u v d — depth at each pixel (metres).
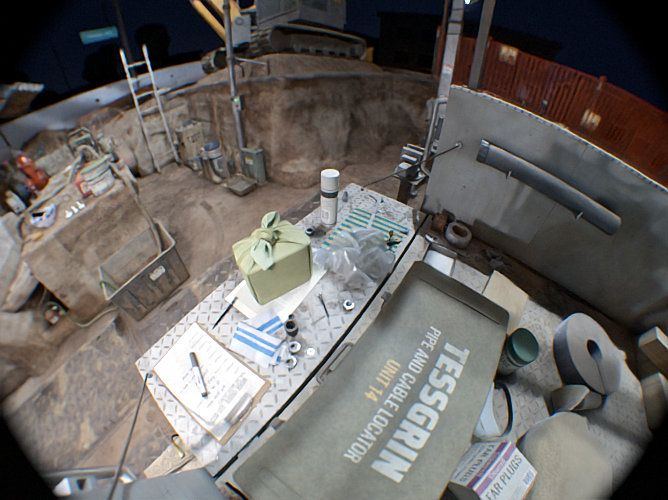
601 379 0.349
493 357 0.409
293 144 2.514
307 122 2.585
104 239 1.313
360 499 0.229
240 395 0.472
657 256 0.345
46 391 0.740
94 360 1.047
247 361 0.546
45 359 0.867
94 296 1.283
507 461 0.239
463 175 0.813
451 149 0.765
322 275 0.764
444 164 0.840
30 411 0.596
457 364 0.408
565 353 0.456
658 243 0.331
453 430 0.308
